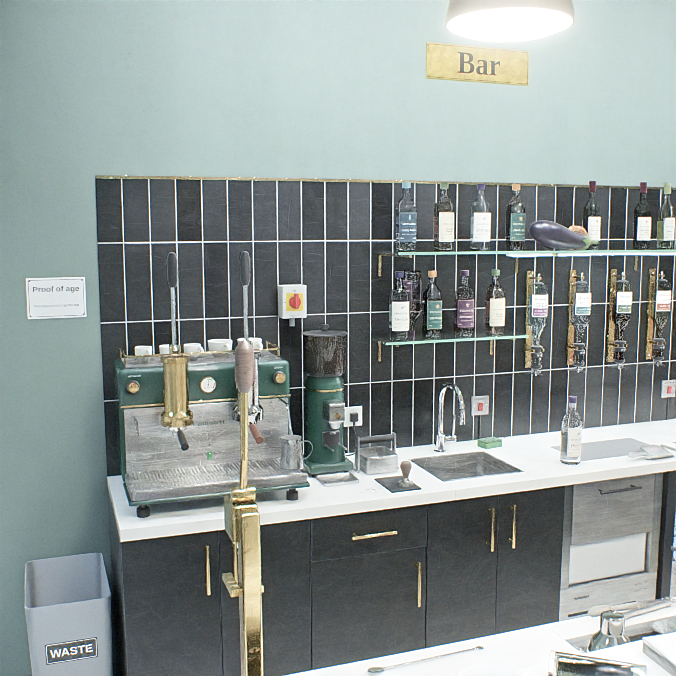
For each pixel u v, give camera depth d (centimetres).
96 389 307.8
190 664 273.2
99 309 304.6
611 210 376.4
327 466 312.6
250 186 317.8
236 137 314.2
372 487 300.1
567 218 368.7
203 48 305.8
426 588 301.4
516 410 371.9
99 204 299.4
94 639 271.1
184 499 268.2
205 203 312.7
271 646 282.6
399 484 299.7
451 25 138.9
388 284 342.7
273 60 315.3
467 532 304.1
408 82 335.4
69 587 306.5
